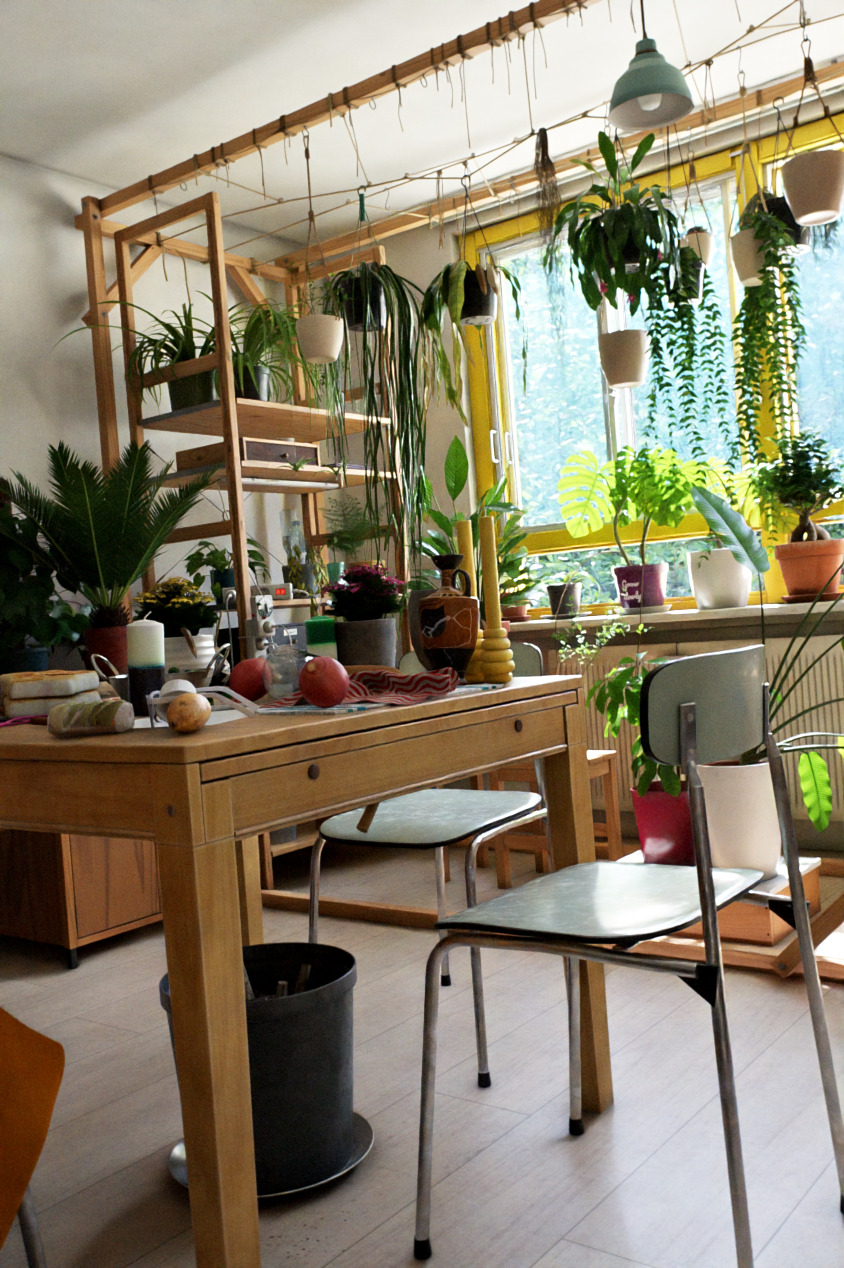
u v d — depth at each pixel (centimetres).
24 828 150.8
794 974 259.6
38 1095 135.1
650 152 401.2
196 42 315.4
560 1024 241.7
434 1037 157.0
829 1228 157.4
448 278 324.6
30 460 380.7
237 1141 132.9
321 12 304.9
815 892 308.2
